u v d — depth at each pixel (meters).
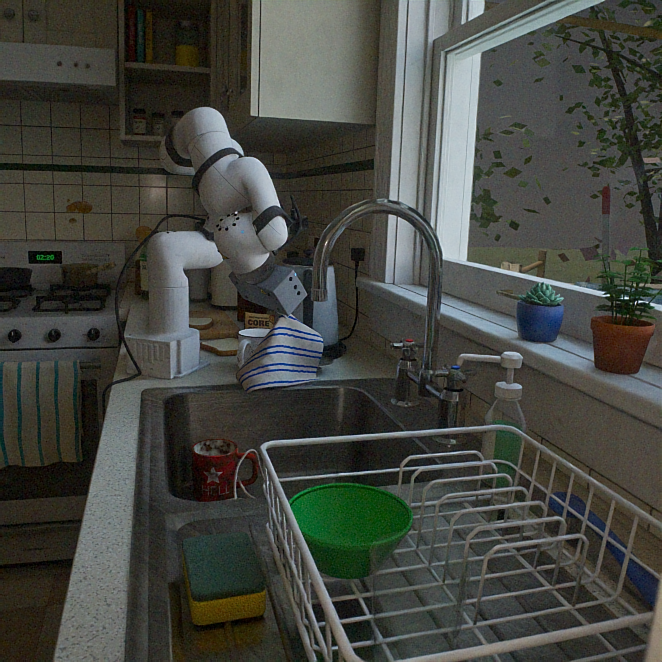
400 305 1.286
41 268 2.378
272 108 1.428
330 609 0.383
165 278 1.234
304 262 1.380
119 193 2.452
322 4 1.408
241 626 0.528
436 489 0.789
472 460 0.881
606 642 0.487
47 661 1.668
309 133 1.756
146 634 0.503
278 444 0.649
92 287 2.418
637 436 0.688
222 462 1.065
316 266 0.926
